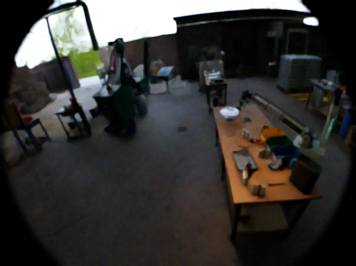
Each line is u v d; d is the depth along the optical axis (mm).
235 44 9335
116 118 4437
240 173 1496
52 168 3323
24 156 3887
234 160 1659
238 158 1675
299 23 5660
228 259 1545
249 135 2008
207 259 1580
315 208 1811
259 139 1907
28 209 2344
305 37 5916
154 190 2508
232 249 1628
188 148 3338
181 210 2149
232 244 1674
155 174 2811
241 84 6740
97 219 2153
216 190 2355
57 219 2179
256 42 9124
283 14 7527
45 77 11679
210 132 3764
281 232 1669
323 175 2218
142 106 5221
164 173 2803
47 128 5473
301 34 5886
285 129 3449
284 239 1592
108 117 4558
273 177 1391
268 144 1766
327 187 2021
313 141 1686
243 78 7554
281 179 1356
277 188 1285
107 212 2244
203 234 1827
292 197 1183
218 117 2545
